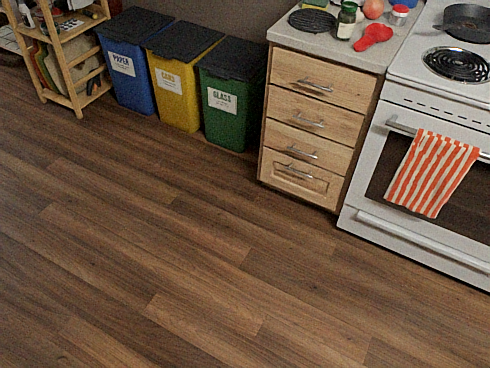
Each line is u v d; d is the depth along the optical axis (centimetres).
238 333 163.0
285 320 167.6
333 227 201.7
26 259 181.7
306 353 158.7
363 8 152.8
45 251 184.9
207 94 214.2
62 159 225.7
